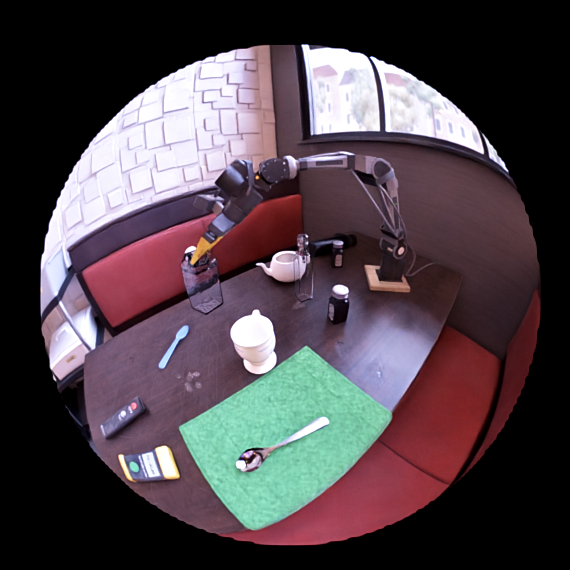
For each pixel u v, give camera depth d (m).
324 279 0.729
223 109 0.895
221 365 0.453
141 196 0.880
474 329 0.741
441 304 0.574
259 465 0.254
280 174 0.378
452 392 0.562
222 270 1.195
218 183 0.361
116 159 0.649
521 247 0.395
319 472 0.252
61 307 0.432
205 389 0.399
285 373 0.427
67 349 0.519
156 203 0.786
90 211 0.677
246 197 0.390
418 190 0.731
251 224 1.174
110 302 0.783
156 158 0.815
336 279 0.725
